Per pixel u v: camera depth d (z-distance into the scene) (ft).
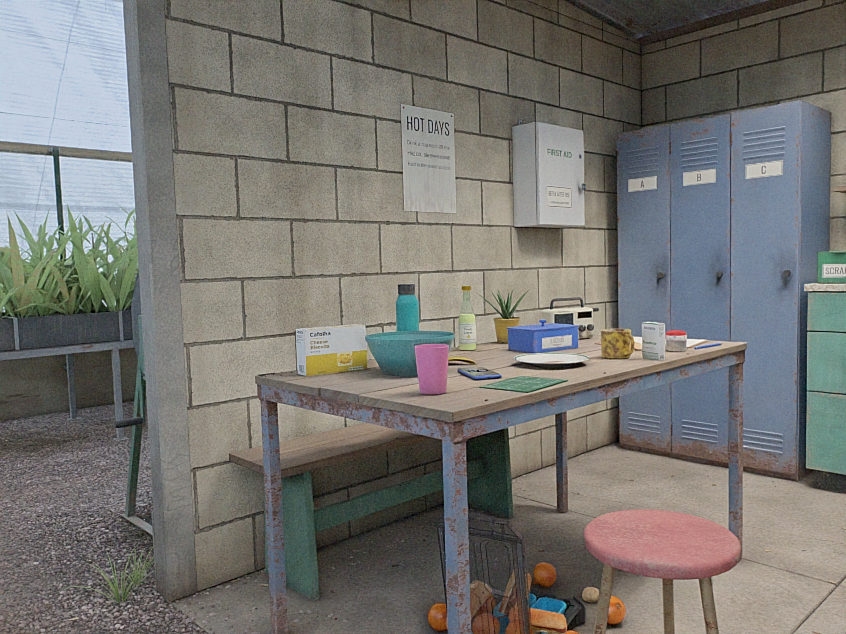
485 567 7.729
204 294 7.259
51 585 7.621
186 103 7.059
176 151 7.004
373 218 8.781
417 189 9.268
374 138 8.750
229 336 7.470
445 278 9.702
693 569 4.189
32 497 10.713
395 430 8.190
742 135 10.512
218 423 7.416
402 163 9.085
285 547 7.358
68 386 16.522
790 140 10.031
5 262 14.043
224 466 7.480
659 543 4.532
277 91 7.775
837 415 9.624
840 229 10.884
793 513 9.071
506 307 8.121
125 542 8.820
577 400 5.379
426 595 7.110
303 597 7.149
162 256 6.927
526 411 4.945
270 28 7.689
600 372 5.806
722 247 10.853
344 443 7.648
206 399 7.313
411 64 9.136
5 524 9.593
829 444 9.724
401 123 9.036
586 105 11.918
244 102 7.502
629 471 11.103
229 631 6.514
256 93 7.597
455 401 4.745
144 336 7.074
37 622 6.788
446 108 9.606
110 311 14.466
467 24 9.838
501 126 10.413
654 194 11.612
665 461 11.595
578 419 12.062
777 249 10.267
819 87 10.953
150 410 7.101
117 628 6.640
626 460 11.723
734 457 7.590
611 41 12.386
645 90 13.077
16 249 13.158
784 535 8.363
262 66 7.636
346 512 7.844
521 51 10.677
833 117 10.842
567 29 11.471
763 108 10.266
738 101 11.864
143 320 7.063
